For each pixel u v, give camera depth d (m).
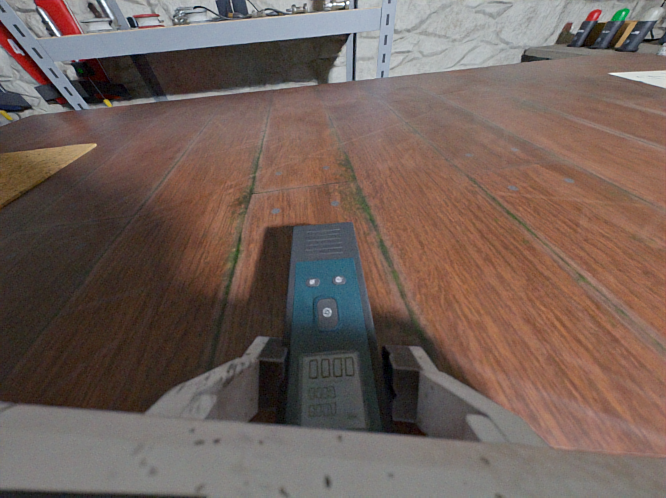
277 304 0.114
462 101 0.332
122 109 0.439
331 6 0.561
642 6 0.949
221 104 0.415
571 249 0.127
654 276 0.112
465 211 0.156
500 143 0.227
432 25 0.897
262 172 0.216
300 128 0.296
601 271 0.116
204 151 0.263
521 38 0.972
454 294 0.112
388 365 0.075
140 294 0.124
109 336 0.108
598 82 0.355
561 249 0.127
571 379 0.084
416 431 0.077
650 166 0.180
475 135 0.244
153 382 0.093
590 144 0.213
